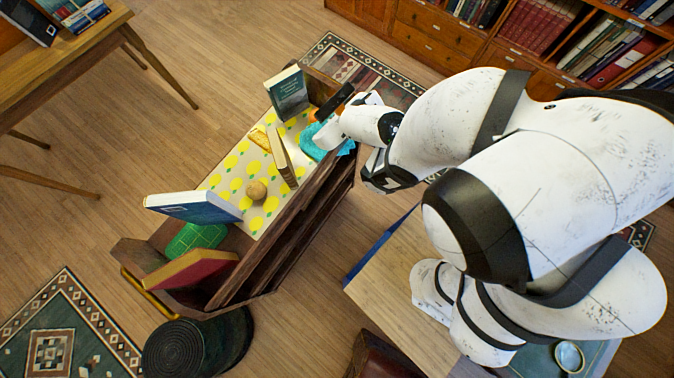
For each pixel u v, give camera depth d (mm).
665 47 1118
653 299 186
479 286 347
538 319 242
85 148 1841
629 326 189
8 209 1711
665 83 1223
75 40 1151
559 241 174
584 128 180
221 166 860
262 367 1413
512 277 191
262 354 1432
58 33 1165
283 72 747
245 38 2129
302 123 905
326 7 2215
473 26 1566
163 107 1936
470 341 404
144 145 1841
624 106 184
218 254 646
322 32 2135
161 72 1544
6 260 1610
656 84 1246
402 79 1973
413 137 313
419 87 1949
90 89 1997
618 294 189
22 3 1034
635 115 176
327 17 2185
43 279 1572
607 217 169
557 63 1473
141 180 1759
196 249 561
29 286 1561
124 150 1831
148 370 1053
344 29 2141
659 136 167
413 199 1688
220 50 2094
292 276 1554
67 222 1678
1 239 1651
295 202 748
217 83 1995
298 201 767
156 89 1987
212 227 796
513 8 1383
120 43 1298
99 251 1618
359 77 1985
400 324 746
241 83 1992
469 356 415
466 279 464
